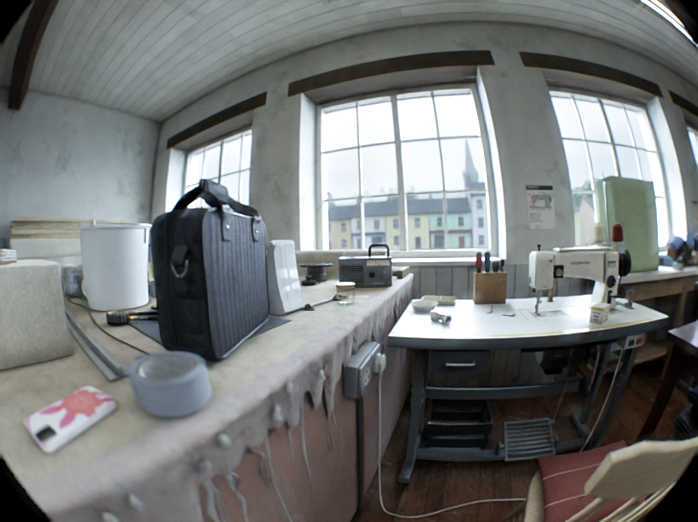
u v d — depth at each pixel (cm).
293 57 210.7
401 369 135.3
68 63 94.2
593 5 64.0
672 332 36.0
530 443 80.1
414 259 193.2
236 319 47.3
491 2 118.4
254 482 26.7
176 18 120.8
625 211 98.8
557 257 79.5
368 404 78.6
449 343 75.1
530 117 142.6
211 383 31.8
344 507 56.6
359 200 222.0
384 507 70.0
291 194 212.1
